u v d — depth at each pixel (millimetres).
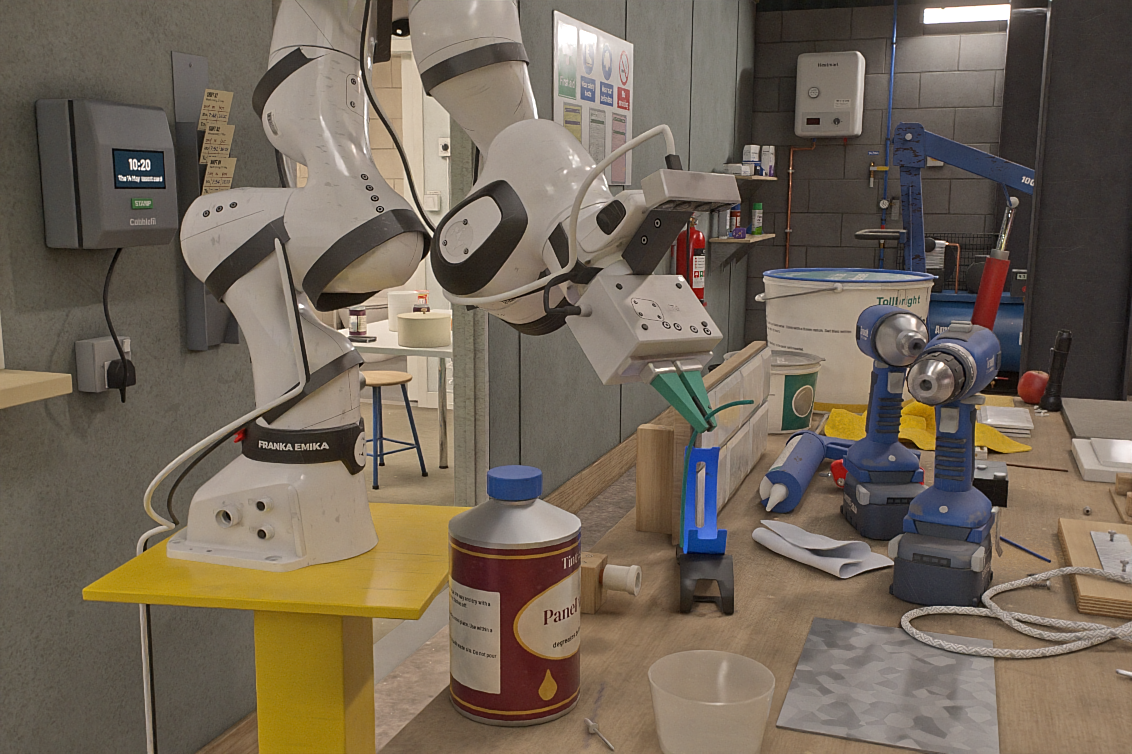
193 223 1152
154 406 2104
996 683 887
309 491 1164
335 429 1173
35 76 1796
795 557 1161
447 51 1074
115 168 1804
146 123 1879
